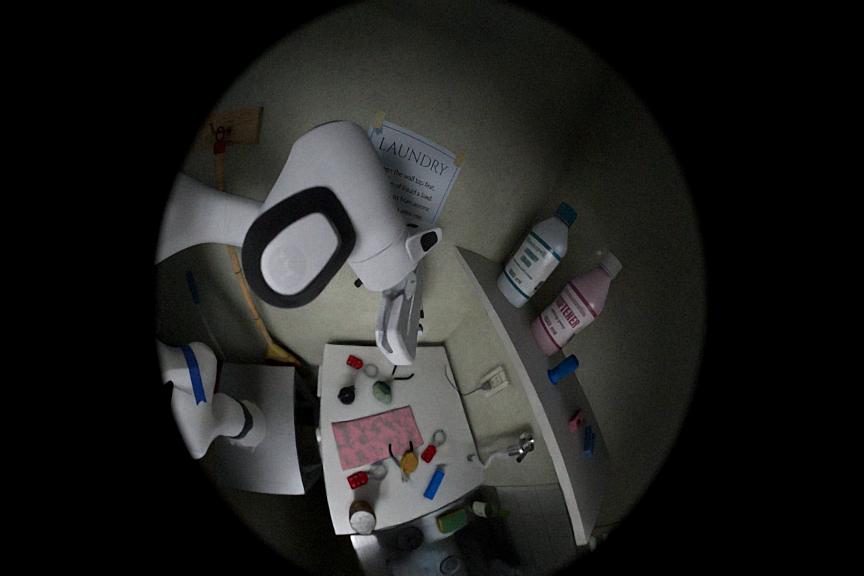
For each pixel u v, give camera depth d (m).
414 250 0.193
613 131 0.132
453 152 0.267
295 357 0.594
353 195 0.114
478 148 0.267
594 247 0.263
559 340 0.237
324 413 0.361
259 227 0.069
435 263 0.466
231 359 0.453
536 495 0.236
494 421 0.474
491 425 0.481
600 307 0.179
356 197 0.117
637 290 0.164
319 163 0.086
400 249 0.174
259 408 0.309
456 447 0.456
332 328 0.531
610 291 0.226
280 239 0.080
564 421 0.164
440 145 0.252
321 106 0.136
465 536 0.276
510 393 0.446
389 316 0.200
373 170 0.117
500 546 0.200
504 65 0.128
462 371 0.677
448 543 0.276
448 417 0.531
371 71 0.121
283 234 0.080
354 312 0.509
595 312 0.186
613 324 0.213
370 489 0.269
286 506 0.300
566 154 0.281
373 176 0.119
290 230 0.083
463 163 0.288
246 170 0.134
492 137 0.252
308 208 0.086
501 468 0.386
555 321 0.246
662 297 0.105
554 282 0.368
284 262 0.088
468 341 0.670
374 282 0.183
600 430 0.177
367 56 0.096
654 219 0.107
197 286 0.173
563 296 0.242
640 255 0.154
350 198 0.114
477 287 0.331
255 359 0.518
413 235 0.187
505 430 0.425
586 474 0.098
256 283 0.080
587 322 0.199
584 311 0.199
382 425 0.419
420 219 0.358
